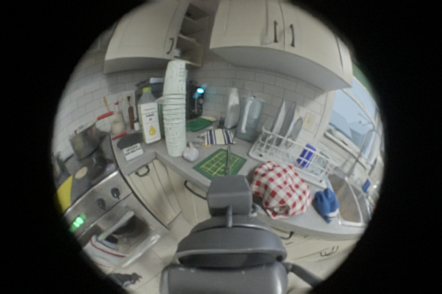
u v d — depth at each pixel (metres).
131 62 0.288
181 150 0.362
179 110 0.284
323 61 0.112
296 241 0.235
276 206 0.189
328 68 0.114
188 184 0.416
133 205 0.316
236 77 0.623
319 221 0.149
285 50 0.188
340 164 0.397
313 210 0.190
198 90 0.708
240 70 0.581
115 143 0.371
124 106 0.532
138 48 0.216
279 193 0.177
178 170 0.321
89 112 0.249
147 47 0.255
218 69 0.652
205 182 0.278
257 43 0.226
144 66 0.446
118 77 0.353
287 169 0.235
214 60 0.624
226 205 0.062
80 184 0.098
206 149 0.430
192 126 0.616
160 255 0.479
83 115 0.201
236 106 0.604
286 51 0.189
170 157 0.352
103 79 0.240
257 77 0.551
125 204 0.274
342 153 0.365
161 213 0.583
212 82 0.734
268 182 0.211
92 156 0.232
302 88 0.419
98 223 0.118
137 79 0.514
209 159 0.369
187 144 0.422
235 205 0.061
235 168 0.343
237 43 0.261
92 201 0.123
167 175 0.547
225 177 0.089
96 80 0.184
